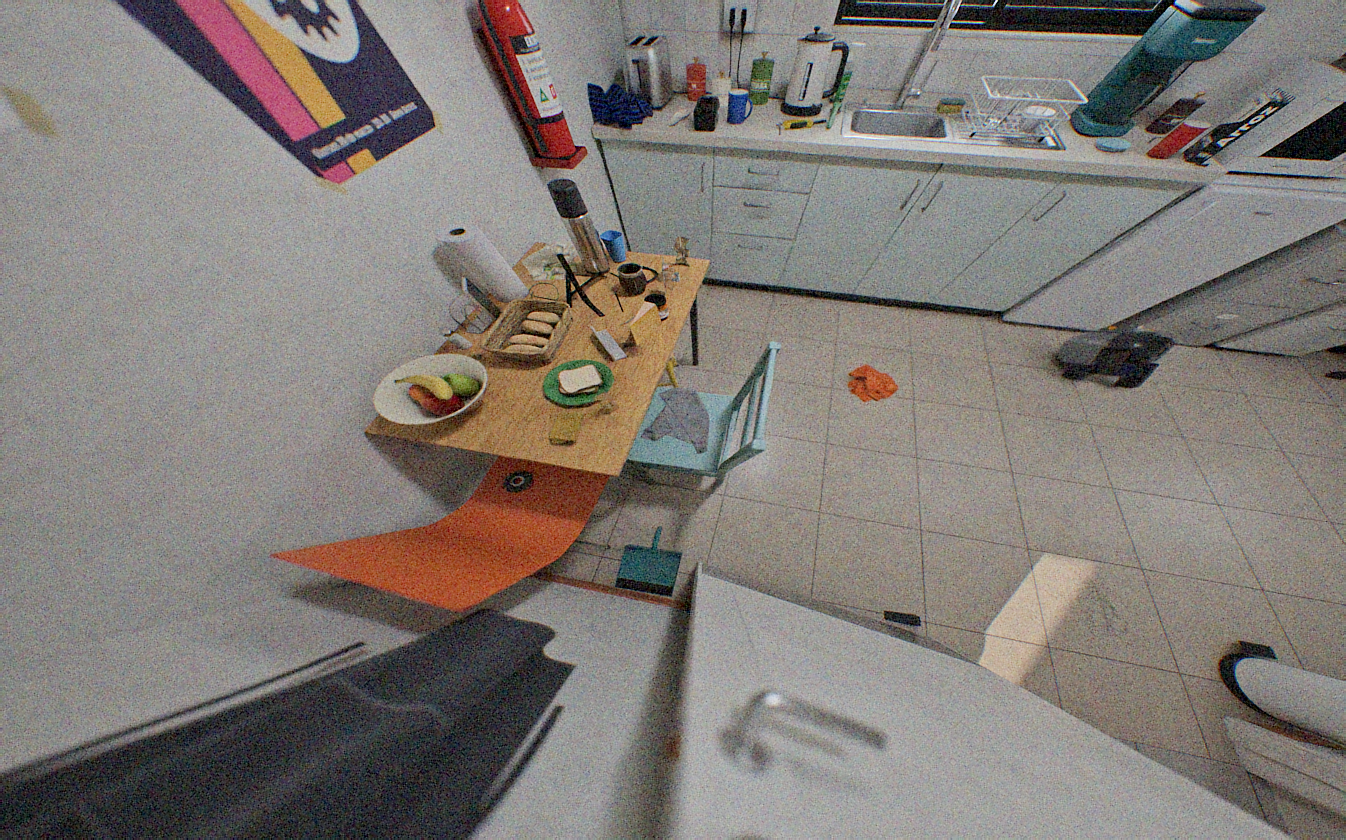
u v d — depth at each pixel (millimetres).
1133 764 522
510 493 956
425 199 747
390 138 653
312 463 674
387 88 627
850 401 1605
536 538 857
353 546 632
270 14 476
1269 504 1340
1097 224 1263
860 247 1549
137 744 311
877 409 1581
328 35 536
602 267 978
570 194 752
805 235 1539
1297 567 1220
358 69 581
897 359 1739
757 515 1328
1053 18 1107
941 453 1462
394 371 717
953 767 355
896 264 1607
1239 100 1169
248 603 635
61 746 325
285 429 618
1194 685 1048
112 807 234
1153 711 1016
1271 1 966
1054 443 1484
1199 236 1224
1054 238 1345
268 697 400
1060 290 1565
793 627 716
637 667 678
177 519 520
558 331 813
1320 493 1361
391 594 814
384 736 326
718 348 1785
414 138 693
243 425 563
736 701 355
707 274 1908
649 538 1284
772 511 1335
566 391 749
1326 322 1468
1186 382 1653
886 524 1307
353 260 649
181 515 523
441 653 488
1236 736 971
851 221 1430
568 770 403
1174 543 1265
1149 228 1231
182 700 403
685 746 267
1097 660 1082
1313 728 910
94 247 399
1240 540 1269
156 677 430
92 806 230
